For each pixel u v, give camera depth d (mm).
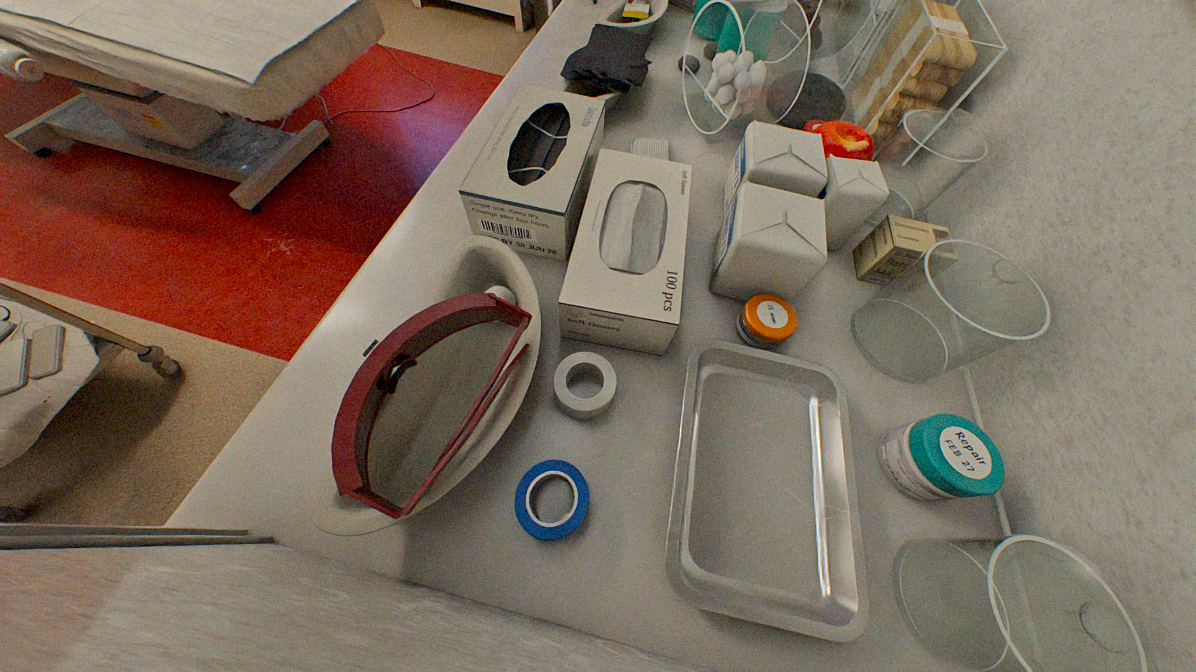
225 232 1547
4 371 997
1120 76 314
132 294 1378
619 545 276
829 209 389
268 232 1568
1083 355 288
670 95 571
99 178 1615
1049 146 357
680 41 656
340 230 1610
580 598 258
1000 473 278
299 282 1470
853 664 256
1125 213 286
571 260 321
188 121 1568
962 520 309
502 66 2339
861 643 262
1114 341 272
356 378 225
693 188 474
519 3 2417
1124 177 292
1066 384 294
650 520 286
